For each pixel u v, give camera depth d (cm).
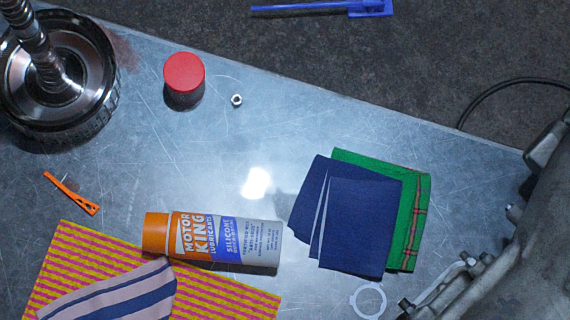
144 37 192.8
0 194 185.5
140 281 181.7
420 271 183.6
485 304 151.6
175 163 187.4
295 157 188.0
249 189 186.5
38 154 187.3
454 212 186.1
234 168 187.3
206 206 185.6
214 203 185.8
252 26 288.9
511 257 154.6
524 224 157.1
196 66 181.6
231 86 190.9
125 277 181.8
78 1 289.8
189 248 176.6
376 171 185.3
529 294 147.4
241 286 182.1
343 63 286.8
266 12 289.9
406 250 182.1
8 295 181.4
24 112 183.3
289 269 183.3
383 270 180.9
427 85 285.8
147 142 188.2
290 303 181.9
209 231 176.3
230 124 189.2
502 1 291.9
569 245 145.6
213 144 188.3
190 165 187.3
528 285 148.5
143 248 178.3
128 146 188.0
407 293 182.6
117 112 189.4
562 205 149.2
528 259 151.5
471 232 185.3
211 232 176.2
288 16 289.7
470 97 285.2
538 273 148.7
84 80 184.7
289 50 287.4
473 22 290.3
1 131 188.2
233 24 288.9
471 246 184.7
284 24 289.2
